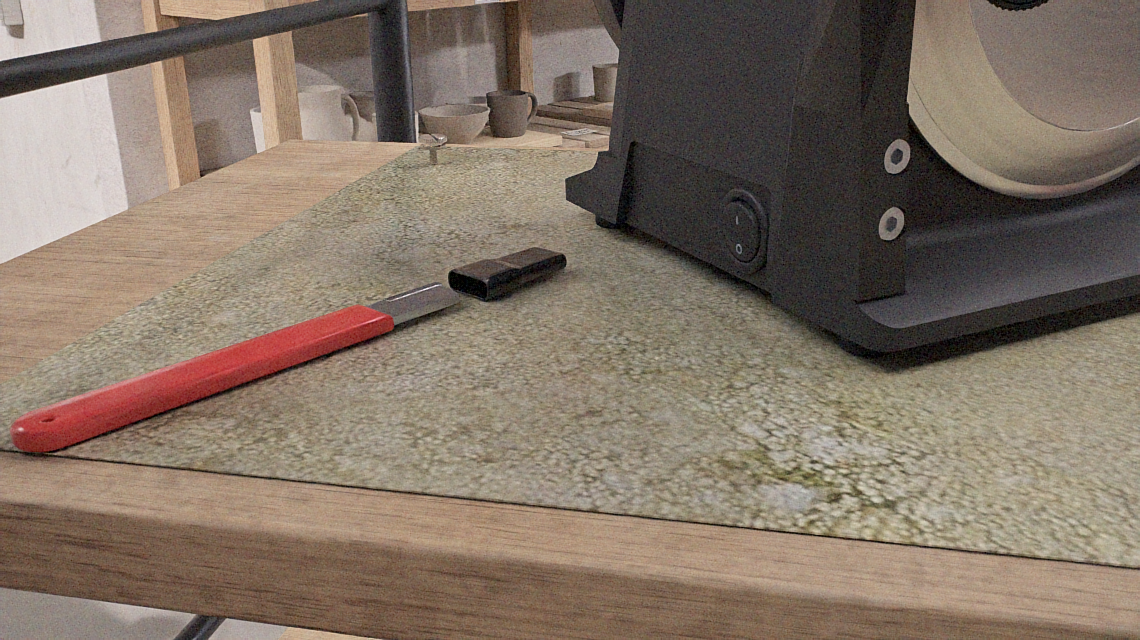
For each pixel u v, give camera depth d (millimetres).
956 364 335
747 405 311
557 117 2595
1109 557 236
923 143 347
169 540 264
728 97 378
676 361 342
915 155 347
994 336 356
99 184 2050
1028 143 352
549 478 273
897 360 339
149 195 2019
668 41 410
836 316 335
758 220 368
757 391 320
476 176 583
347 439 296
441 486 271
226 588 265
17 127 2250
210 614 269
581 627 245
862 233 317
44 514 270
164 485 276
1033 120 345
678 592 236
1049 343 350
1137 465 274
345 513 261
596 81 2704
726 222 383
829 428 296
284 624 265
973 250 357
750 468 276
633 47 433
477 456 285
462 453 287
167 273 439
